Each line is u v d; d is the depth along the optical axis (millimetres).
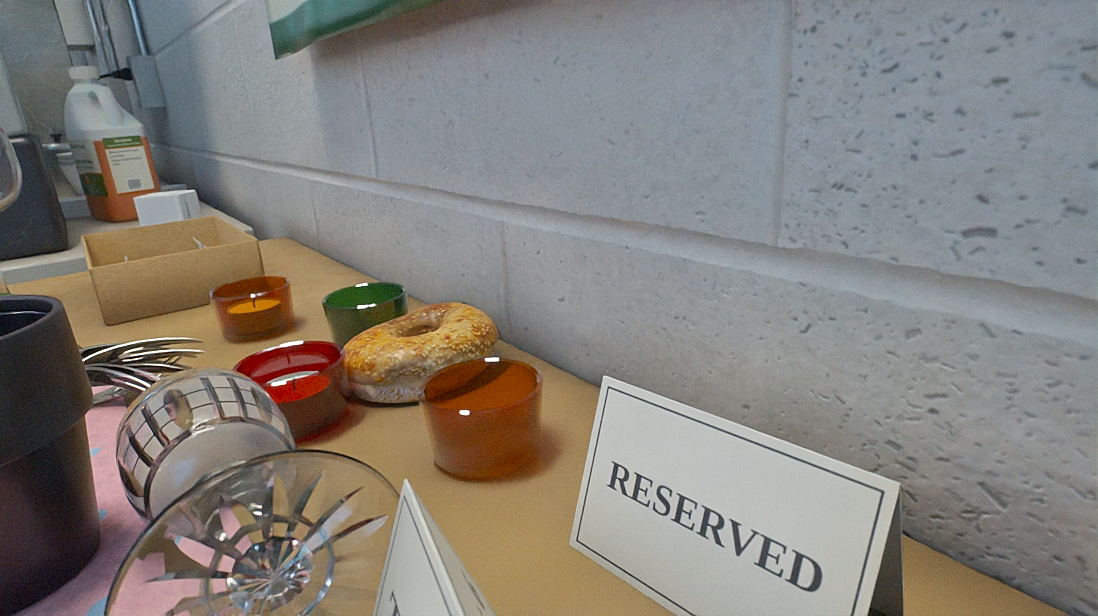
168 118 1475
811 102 221
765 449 183
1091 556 186
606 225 324
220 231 712
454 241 464
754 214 251
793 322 249
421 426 327
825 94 216
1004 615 192
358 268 652
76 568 228
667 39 264
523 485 272
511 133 372
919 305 208
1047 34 165
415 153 480
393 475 285
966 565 213
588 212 333
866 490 163
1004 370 193
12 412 195
